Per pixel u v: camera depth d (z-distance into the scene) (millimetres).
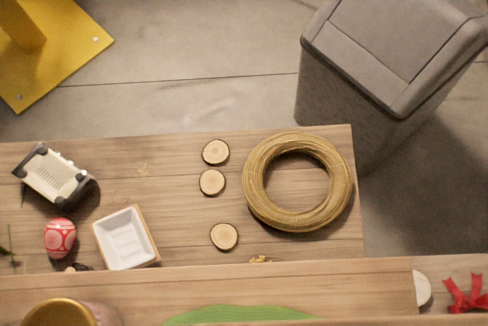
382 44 1398
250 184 1131
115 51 2263
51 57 2255
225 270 691
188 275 691
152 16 2301
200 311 674
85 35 2277
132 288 690
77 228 1160
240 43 2244
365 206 2027
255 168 1140
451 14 1294
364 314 668
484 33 1328
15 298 695
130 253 1113
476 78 2149
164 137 1208
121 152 1204
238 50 2236
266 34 2250
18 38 2158
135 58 2249
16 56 2264
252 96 2175
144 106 2186
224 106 2169
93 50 2255
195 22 2283
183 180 1178
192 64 2228
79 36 2277
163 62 2237
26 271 1140
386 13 1368
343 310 670
